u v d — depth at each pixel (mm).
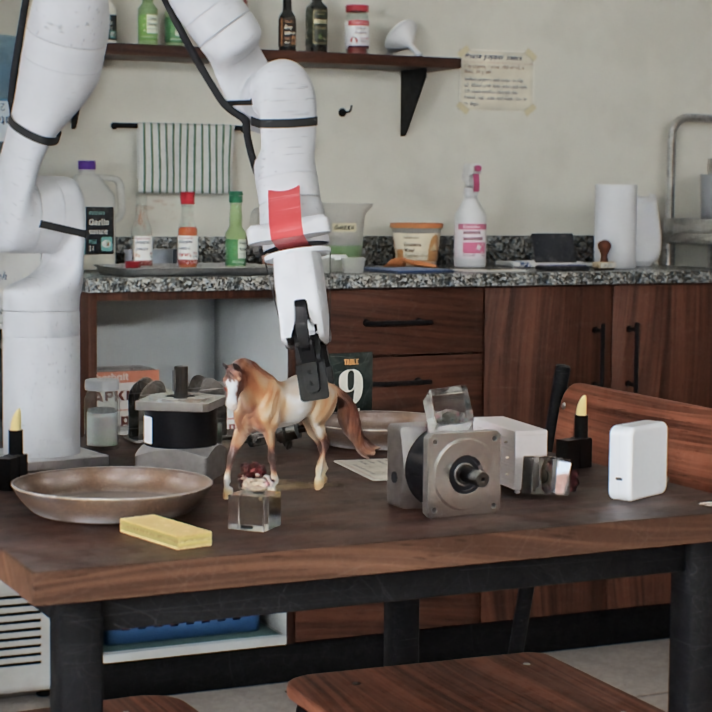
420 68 4290
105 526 1740
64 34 1968
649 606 4307
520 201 4562
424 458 1795
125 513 1733
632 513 1834
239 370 1844
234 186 4238
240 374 1844
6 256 3661
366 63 4169
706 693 1898
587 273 4072
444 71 4444
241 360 1854
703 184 4618
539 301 4048
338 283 3817
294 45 4142
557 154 4597
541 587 4111
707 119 4717
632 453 1894
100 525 1745
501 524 1767
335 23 4312
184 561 1588
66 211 2083
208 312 4217
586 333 4107
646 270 4162
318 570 1647
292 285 1920
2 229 2067
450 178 4474
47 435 2092
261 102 1938
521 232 4571
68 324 2098
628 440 1893
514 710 2155
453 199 4482
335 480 2028
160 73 4141
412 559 1690
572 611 4151
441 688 2248
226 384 1844
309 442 2334
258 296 3767
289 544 1659
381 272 3949
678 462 2169
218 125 4155
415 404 3938
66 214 2083
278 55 4077
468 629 4104
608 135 4655
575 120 4611
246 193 4252
